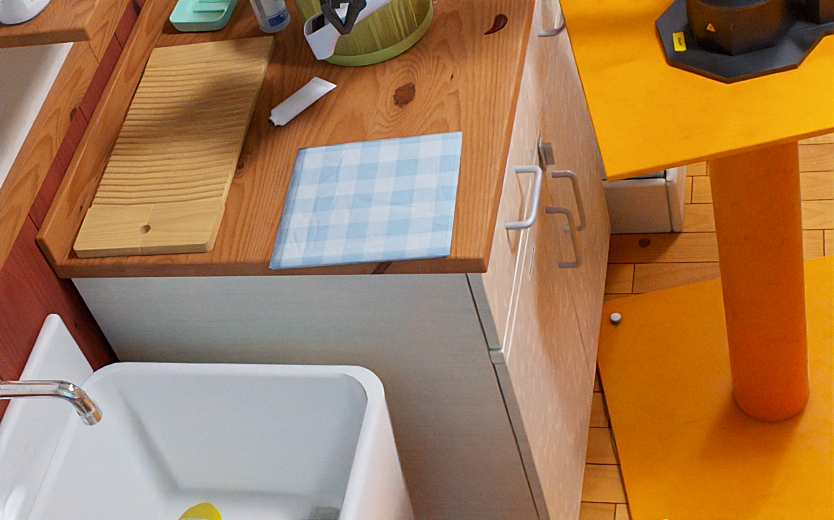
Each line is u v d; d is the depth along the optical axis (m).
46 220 1.787
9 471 1.660
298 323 1.777
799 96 1.668
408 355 1.769
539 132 1.971
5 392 1.435
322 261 1.651
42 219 1.792
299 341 1.805
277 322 1.786
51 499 1.712
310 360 1.831
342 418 1.754
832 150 2.651
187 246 1.728
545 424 1.953
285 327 1.790
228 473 1.910
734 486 2.211
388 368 1.801
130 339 1.899
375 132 1.788
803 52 1.704
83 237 1.795
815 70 1.690
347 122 1.819
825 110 1.639
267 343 1.826
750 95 1.694
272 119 1.836
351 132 1.803
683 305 2.490
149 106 1.948
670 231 2.635
